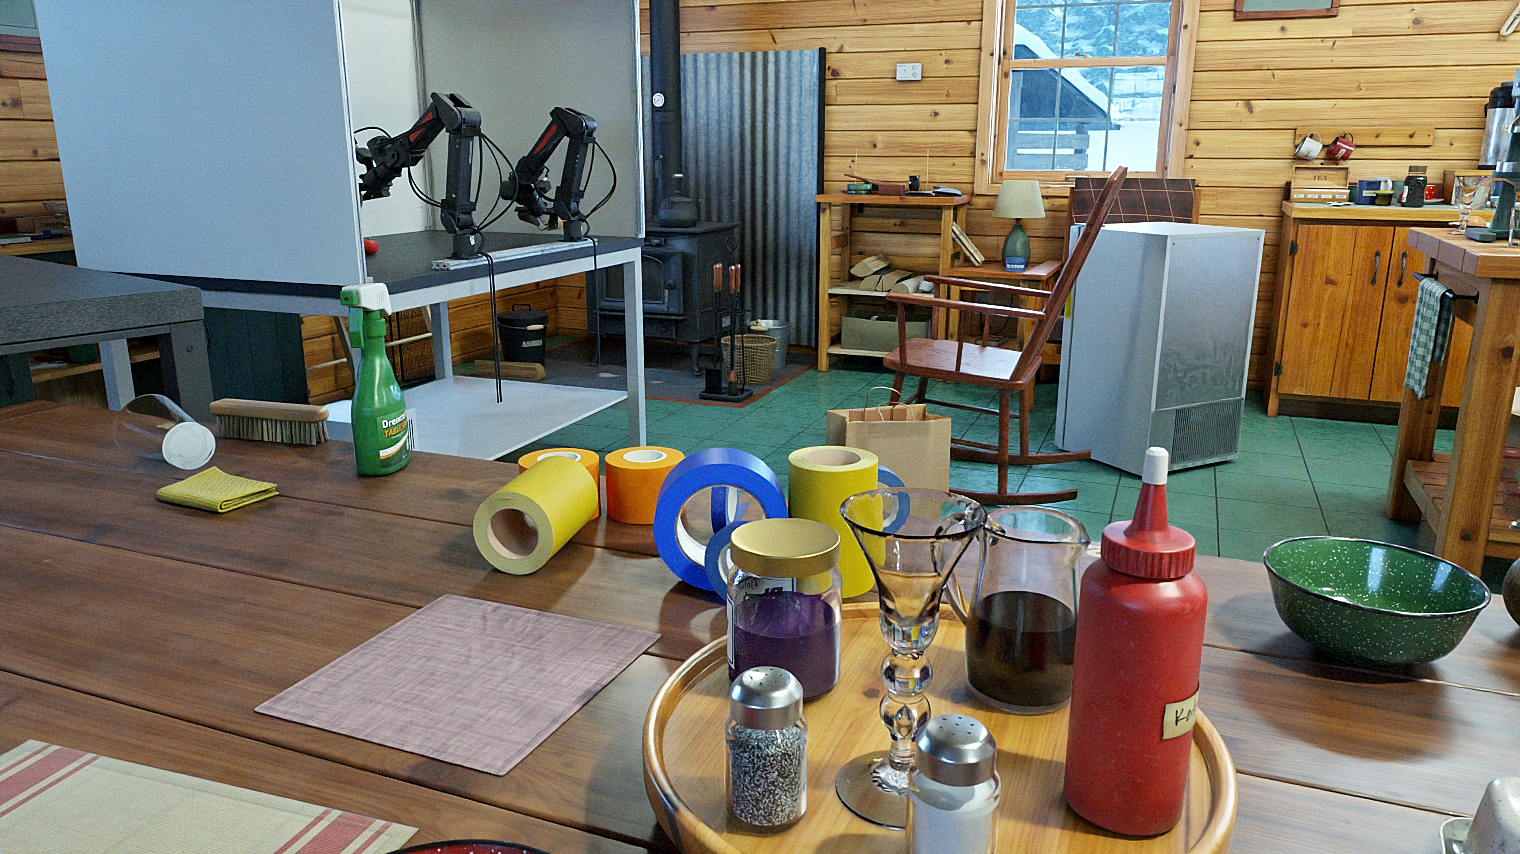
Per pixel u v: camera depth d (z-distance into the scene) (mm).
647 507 1073
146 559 985
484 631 839
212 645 817
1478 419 2533
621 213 3800
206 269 2618
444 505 1135
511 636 830
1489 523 2577
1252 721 713
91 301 1668
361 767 660
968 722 485
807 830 532
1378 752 677
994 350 3727
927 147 5364
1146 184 4834
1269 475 3739
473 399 3825
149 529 1062
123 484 1202
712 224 5425
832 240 5355
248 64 2423
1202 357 3669
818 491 882
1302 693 749
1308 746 683
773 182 5689
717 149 5765
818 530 665
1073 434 3953
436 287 2736
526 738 688
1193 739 614
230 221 2554
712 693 664
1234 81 4780
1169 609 492
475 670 776
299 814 611
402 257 3098
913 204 5459
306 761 664
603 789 635
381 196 3058
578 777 647
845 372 5417
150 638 828
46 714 718
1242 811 616
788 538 651
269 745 682
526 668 780
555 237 3778
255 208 2517
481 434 3364
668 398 4834
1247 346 3767
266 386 3880
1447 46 4453
